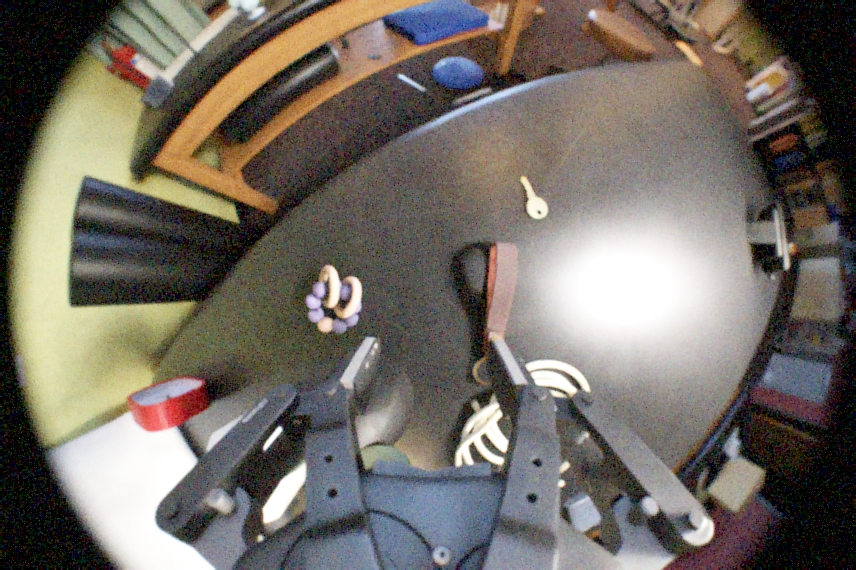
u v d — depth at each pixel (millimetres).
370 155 202
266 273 198
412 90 974
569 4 939
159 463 125
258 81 387
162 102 235
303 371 193
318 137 992
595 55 925
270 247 200
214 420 199
